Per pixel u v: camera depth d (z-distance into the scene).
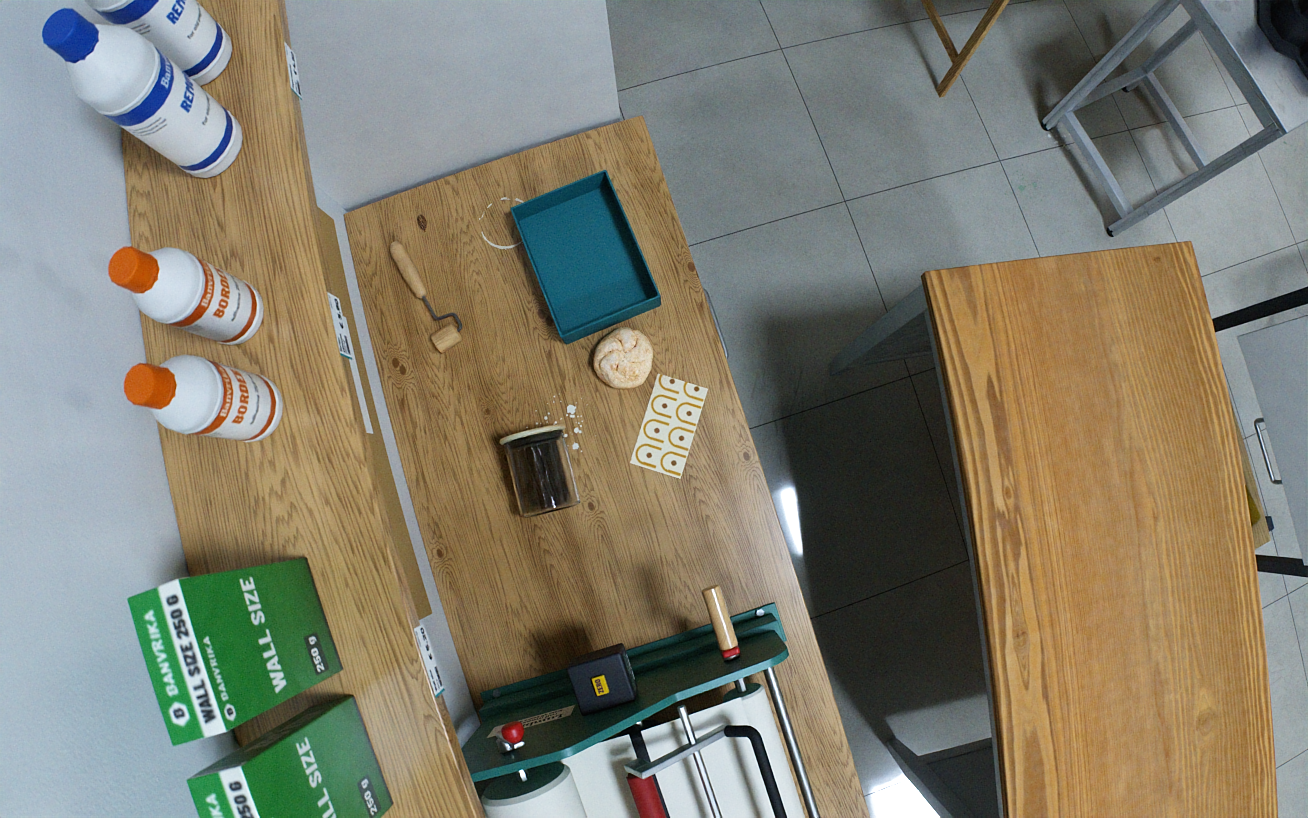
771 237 2.153
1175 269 1.218
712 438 1.181
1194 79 2.241
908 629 2.018
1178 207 2.177
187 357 0.457
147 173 0.588
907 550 2.045
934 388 2.101
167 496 0.550
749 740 0.936
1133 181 2.187
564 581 1.154
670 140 2.190
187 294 0.465
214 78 0.596
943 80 2.147
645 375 1.163
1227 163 1.563
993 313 1.205
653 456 1.176
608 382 1.160
